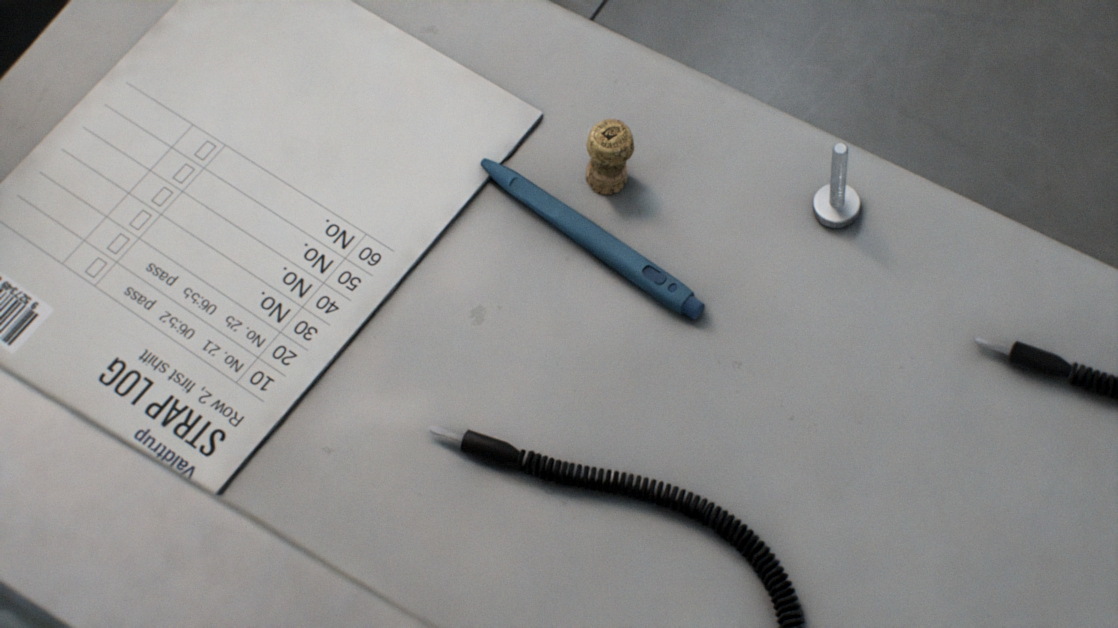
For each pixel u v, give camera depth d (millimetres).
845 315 998
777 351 991
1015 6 2169
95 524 247
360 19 1104
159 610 241
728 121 1057
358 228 1041
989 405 968
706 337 998
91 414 1003
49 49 1117
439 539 959
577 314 1011
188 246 1045
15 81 1108
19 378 258
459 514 965
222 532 245
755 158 1045
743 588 935
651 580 941
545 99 1073
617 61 1081
